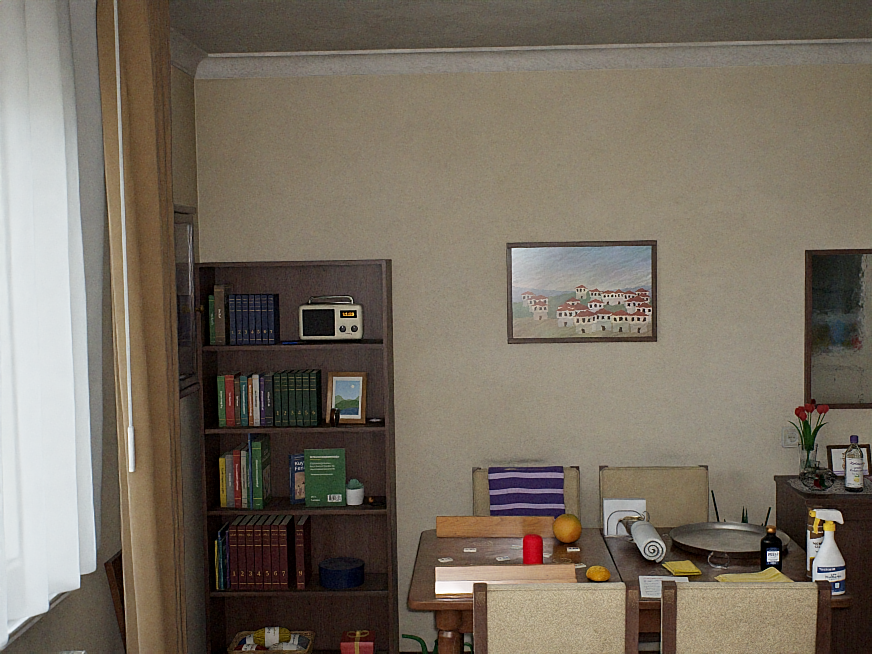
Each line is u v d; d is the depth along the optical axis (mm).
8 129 2540
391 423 4504
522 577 3310
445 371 4660
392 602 4445
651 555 3582
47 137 2740
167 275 3150
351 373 4531
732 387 4623
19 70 2546
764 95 4537
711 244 4585
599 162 4578
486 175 4598
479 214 4610
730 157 4558
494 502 4360
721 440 4640
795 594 2824
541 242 4583
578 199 4592
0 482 2436
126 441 3000
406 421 4680
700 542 3821
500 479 4364
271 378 4472
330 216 4632
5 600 2463
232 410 4484
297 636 4647
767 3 3759
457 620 3280
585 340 4607
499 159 4592
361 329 4482
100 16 2952
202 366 4412
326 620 4728
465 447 4679
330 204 4628
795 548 3732
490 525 3936
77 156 2975
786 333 4600
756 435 4633
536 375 4648
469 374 4657
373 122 4599
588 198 4590
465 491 4692
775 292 4590
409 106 4589
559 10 3814
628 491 4357
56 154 2821
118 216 2968
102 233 3460
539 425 4662
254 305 4456
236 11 3743
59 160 2768
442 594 3258
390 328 4524
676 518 4343
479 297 4634
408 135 4598
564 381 4645
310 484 4492
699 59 4522
